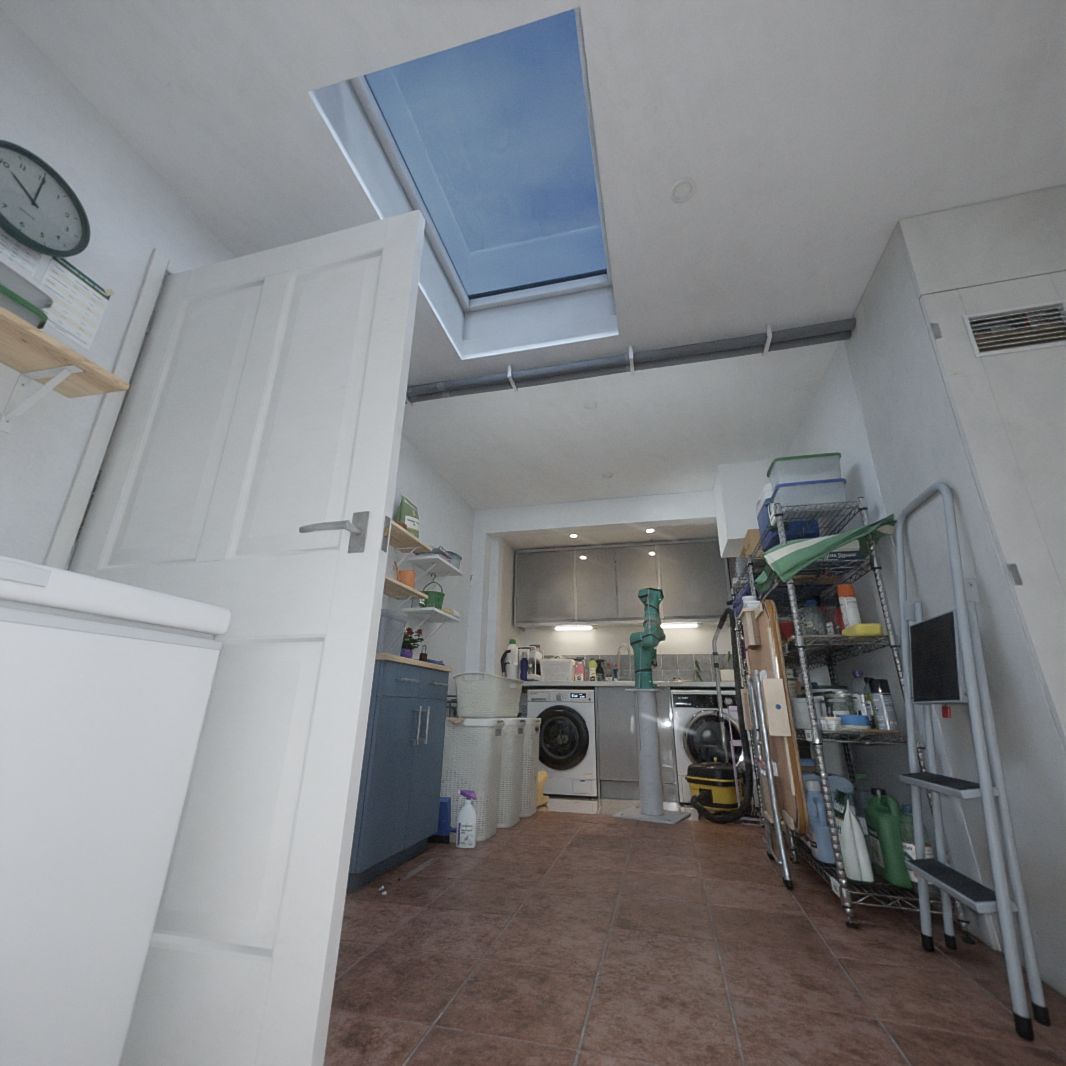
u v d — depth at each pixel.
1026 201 1.759
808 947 1.565
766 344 2.359
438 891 1.968
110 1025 0.803
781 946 1.565
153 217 1.712
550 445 3.414
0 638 0.696
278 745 1.042
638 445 3.398
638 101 1.511
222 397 1.455
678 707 4.163
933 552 1.763
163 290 1.709
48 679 0.745
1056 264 1.662
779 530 2.204
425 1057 1.043
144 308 1.633
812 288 2.148
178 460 1.416
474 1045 1.079
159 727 0.896
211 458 1.387
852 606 2.221
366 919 1.706
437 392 2.780
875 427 2.130
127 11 1.356
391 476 1.205
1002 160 1.674
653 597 4.002
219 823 1.021
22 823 0.709
